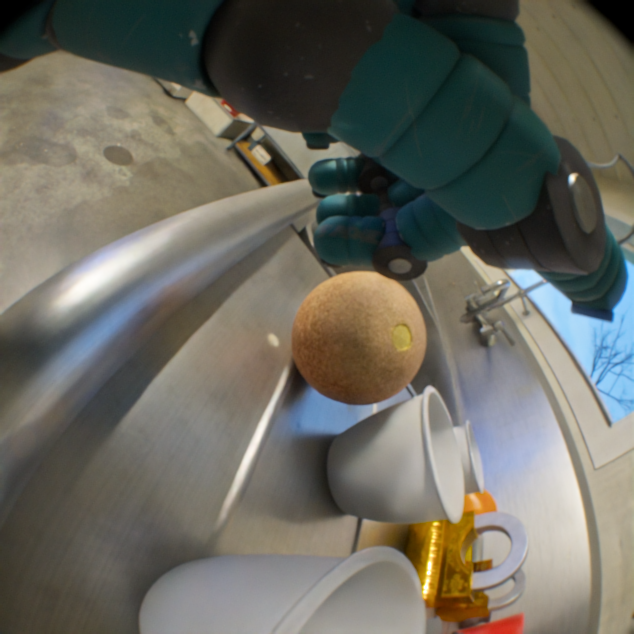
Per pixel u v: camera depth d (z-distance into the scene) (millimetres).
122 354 69
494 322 670
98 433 61
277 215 168
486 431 509
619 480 216
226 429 101
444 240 51
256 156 2188
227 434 100
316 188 83
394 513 105
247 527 87
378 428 124
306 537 106
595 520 203
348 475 121
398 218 57
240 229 126
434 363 741
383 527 156
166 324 97
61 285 50
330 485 130
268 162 2394
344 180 78
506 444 450
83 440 57
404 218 56
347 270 786
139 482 65
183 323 104
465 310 878
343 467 126
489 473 431
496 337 679
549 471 335
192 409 92
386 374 109
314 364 116
